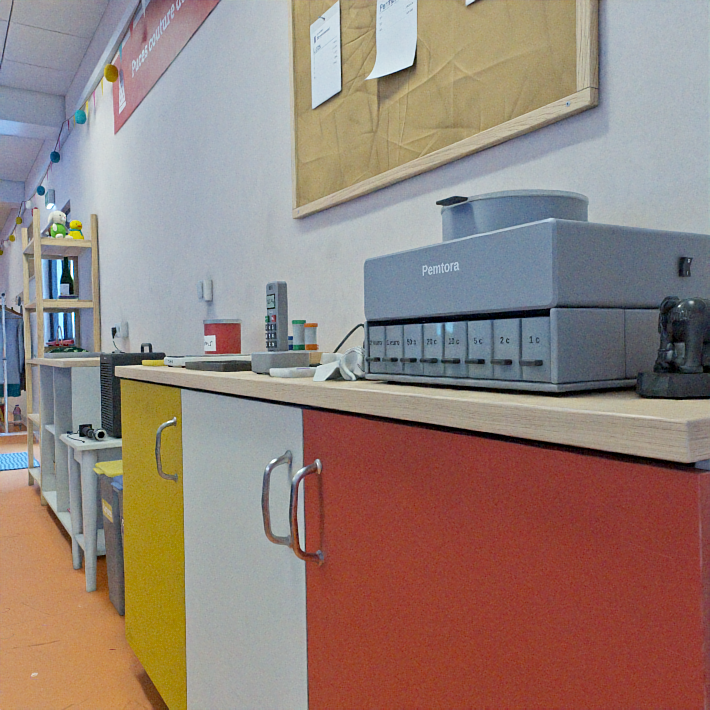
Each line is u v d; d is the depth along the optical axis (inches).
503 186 46.41
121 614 94.62
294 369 46.31
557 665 22.59
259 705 44.75
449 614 27.40
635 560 19.90
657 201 36.52
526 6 43.57
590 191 40.23
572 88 40.54
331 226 67.15
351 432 33.71
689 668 18.59
